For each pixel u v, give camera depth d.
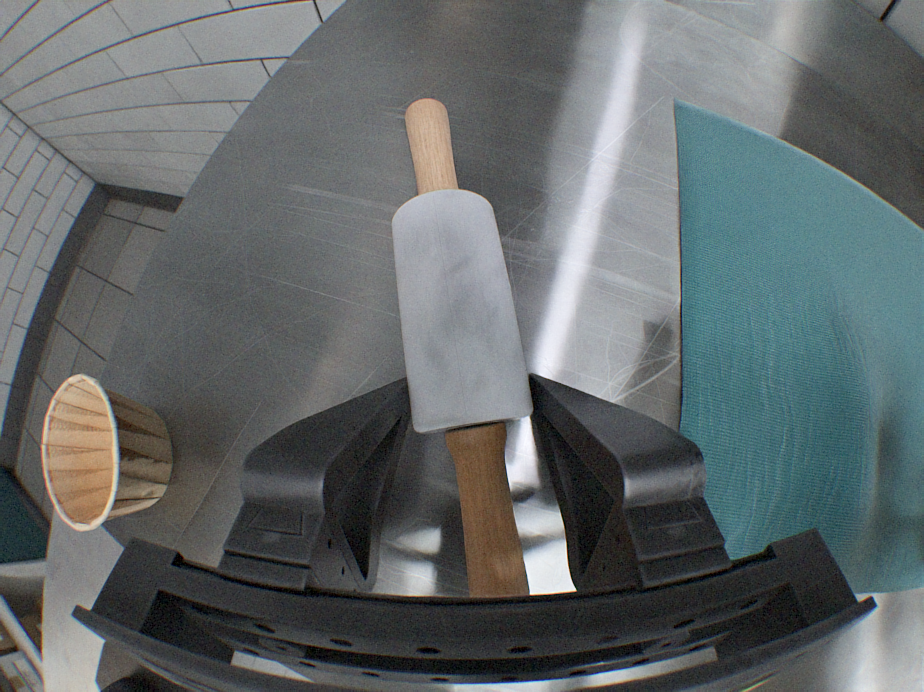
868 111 0.192
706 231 0.166
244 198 0.193
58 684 0.192
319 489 0.069
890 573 0.106
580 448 0.091
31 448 1.116
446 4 0.233
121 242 1.332
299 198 0.189
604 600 0.053
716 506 0.134
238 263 0.182
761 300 0.155
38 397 1.179
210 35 0.418
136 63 0.487
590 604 0.053
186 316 0.177
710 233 0.166
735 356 0.150
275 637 0.055
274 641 0.056
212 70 0.504
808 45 0.186
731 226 0.166
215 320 0.175
